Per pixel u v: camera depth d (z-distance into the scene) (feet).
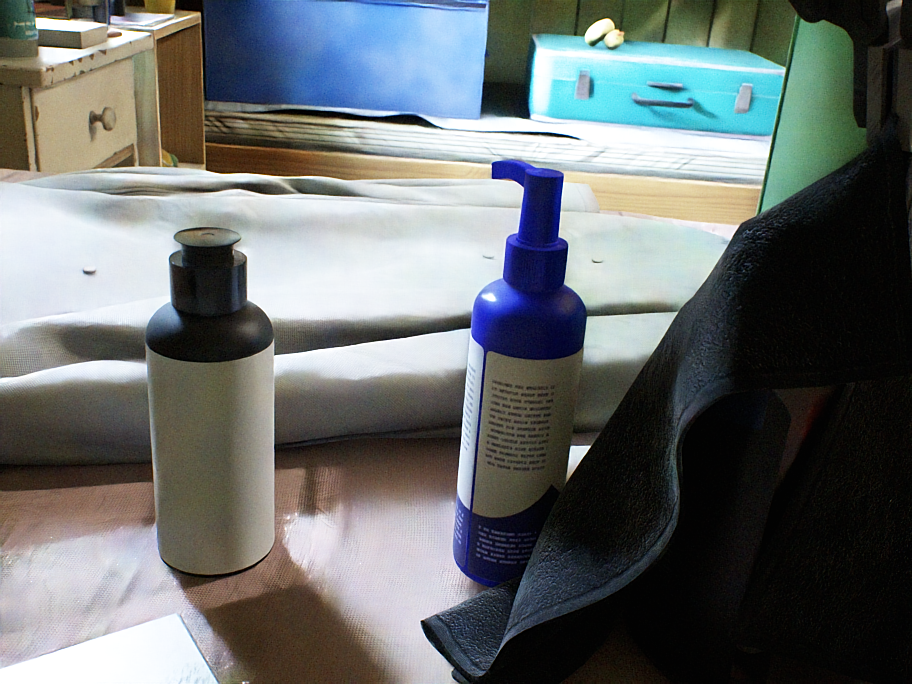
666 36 9.535
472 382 1.379
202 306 1.314
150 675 1.201
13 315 2.146
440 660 1.329
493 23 9.486
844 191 1.067
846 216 1.067
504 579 1.459
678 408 1.088
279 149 7.008
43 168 4.065
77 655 1.223
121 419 1.667
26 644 1.295
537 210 1.289
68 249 2.405
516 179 1.322
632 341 2.025
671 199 7.138
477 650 1.324
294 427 1.767
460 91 7.195
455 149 7.095
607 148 7.113
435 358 1.865
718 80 7.196
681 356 1.155
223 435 1.360
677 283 2.389
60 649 1.291
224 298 1.320
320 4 6.922
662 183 7.090
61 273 2.309
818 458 1.107
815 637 1.183
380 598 1.442
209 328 1.313
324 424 1.781
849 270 1.077
